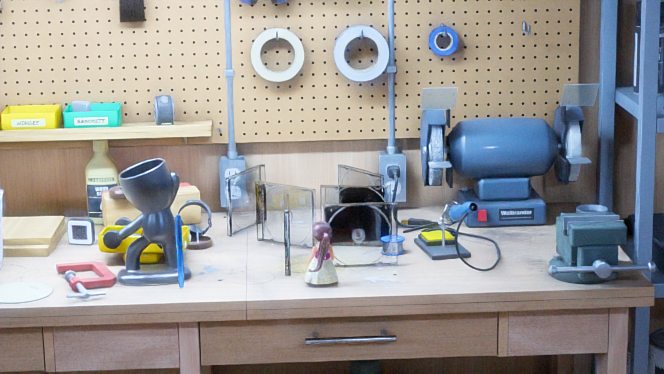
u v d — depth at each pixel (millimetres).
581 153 3266
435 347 2761
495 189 3089
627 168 3280
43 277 2794
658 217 3229
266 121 3186
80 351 2728
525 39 3172
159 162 2746
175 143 3187
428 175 3143
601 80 3200
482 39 3168
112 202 3032
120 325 2720
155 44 3135
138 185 2681
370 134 3204
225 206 3203
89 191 3146
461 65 3179
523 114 3211
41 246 2936
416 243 2961
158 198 2700
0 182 3216
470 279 2734
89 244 3002
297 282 2735
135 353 2734
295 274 2785
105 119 3065
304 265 2839
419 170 3257
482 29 3163
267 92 3171
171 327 2726
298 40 3114
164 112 3082
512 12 3157
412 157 3249
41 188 3223
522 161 3066
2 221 3073
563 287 2676
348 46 3157
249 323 2732
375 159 3246
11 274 2817
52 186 3223
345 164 3245
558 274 2716
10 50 3122
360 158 3244
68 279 2757
